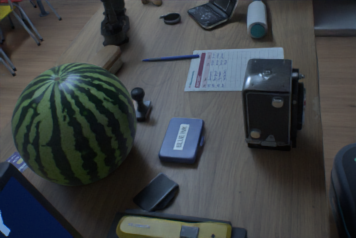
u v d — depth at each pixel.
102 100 0.561
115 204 0.600
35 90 0.563
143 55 0.925
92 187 0.633
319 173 0.591
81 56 0.962
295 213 0.544
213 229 0.503
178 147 0.653
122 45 0.976
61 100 0.542
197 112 0.739
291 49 0.857
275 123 0.587
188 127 0.687
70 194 0.628
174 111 0.751
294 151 0.631
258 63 0.601
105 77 0.597
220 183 0.603
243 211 0.559
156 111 0.758
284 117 0.574
